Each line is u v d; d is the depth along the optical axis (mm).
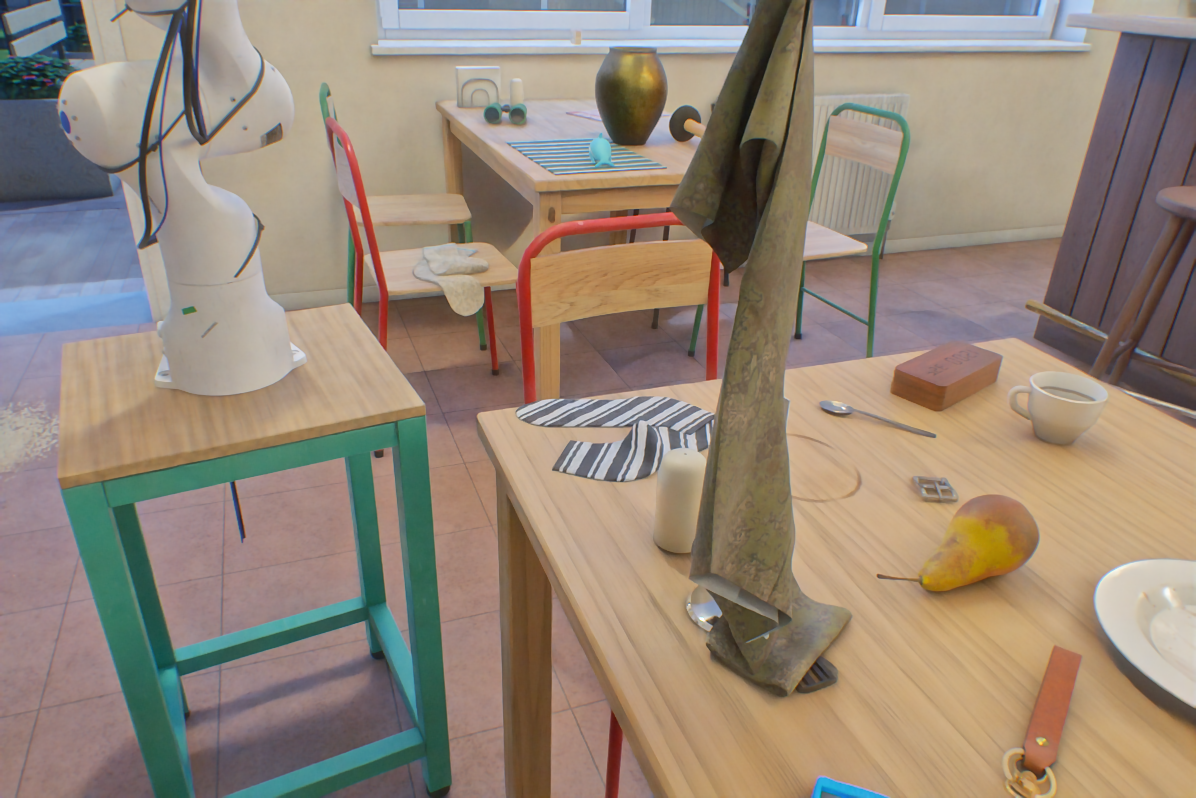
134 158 926
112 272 3582
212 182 2986
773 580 566
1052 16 4067
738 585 556
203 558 1935
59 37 5838
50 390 2632
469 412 2585
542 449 930
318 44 2909
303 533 2028
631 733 608
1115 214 2841
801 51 465
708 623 685
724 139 474
